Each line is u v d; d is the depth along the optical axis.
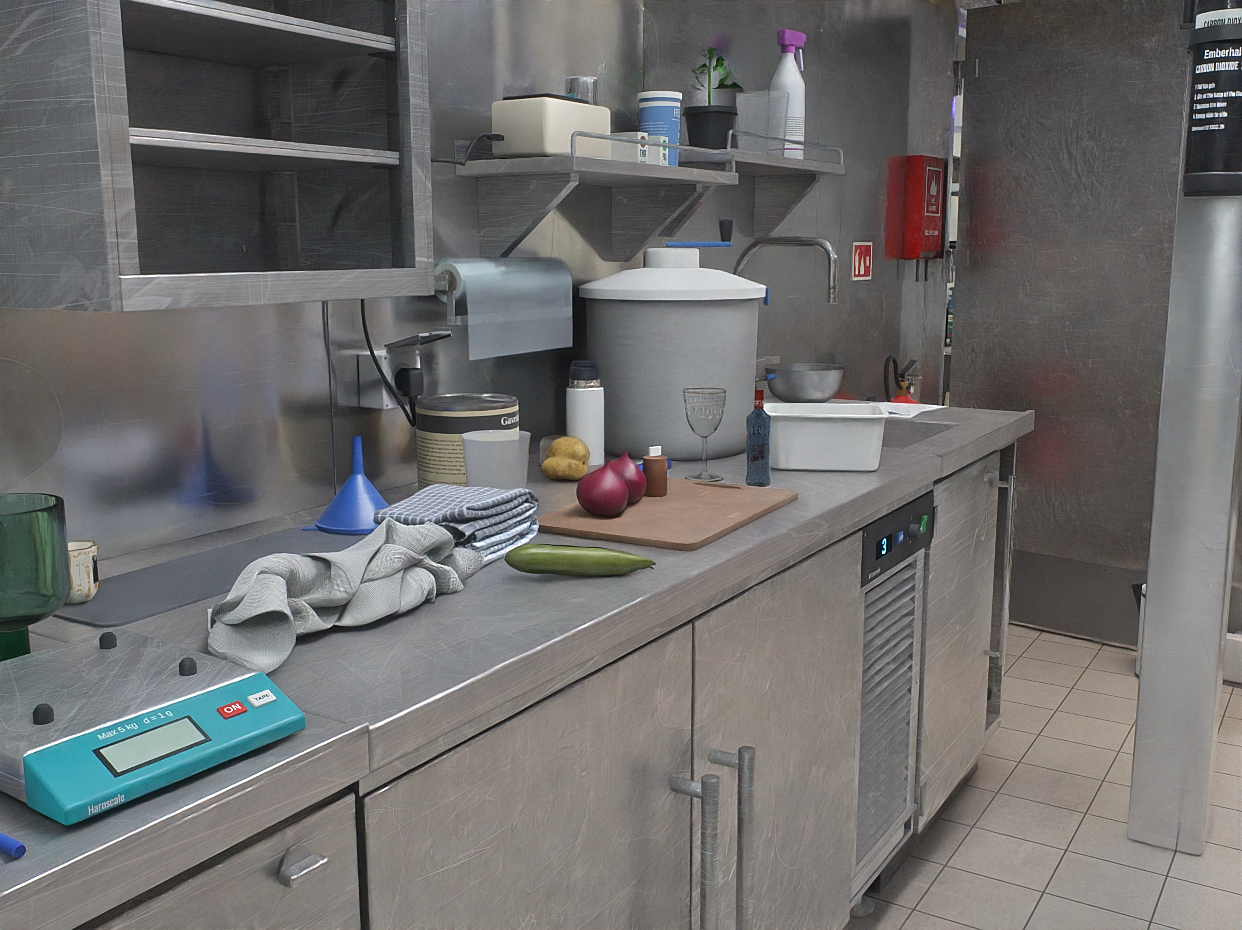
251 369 1.657
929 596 2.252
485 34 2.010
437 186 1.944
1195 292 2.378
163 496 1.555
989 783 2.887
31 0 1.149
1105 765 2.985
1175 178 3.541
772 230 2.913
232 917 0.879
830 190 3.295
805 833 1.817
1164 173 3.560
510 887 1.169
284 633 1.113
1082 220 3.741
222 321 1.608
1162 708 2.532
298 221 1.638
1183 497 2.448
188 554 1.509
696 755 1.483
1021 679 3.577
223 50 1.460
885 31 3.530
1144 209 3.612
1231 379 2.368
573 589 1.350
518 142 1.919
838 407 2.151
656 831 1.413
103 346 1.462
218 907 0.867
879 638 2.072
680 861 1.473
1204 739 2.497
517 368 2.170
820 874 1.888
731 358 2.138
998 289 3.955
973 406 4.070
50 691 0.922
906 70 3.707
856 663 1.938
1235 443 2.381
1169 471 2.454
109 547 1.495
